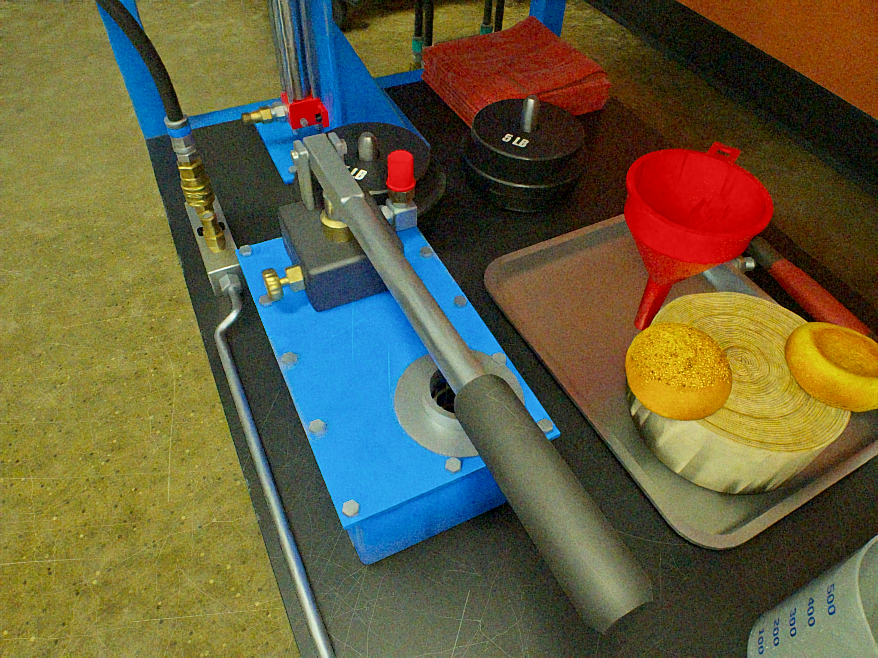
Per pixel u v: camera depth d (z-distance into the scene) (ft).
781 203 3.191
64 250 2.773
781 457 1.330
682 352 1.346
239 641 1.737
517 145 2.028
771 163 3.435
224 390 1.636
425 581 1.328
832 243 2.993
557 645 1.251
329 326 1.344
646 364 1.360
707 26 3.929
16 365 2.341
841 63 3.234
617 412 1.621
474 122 2.112
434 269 1.472
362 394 1.230
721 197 1.579
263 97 3.707
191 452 2.127
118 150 3.302
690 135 3.593
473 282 1.934
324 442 1.156
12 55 4.005
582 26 4.542
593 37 4.423
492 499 1.355
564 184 2.056
